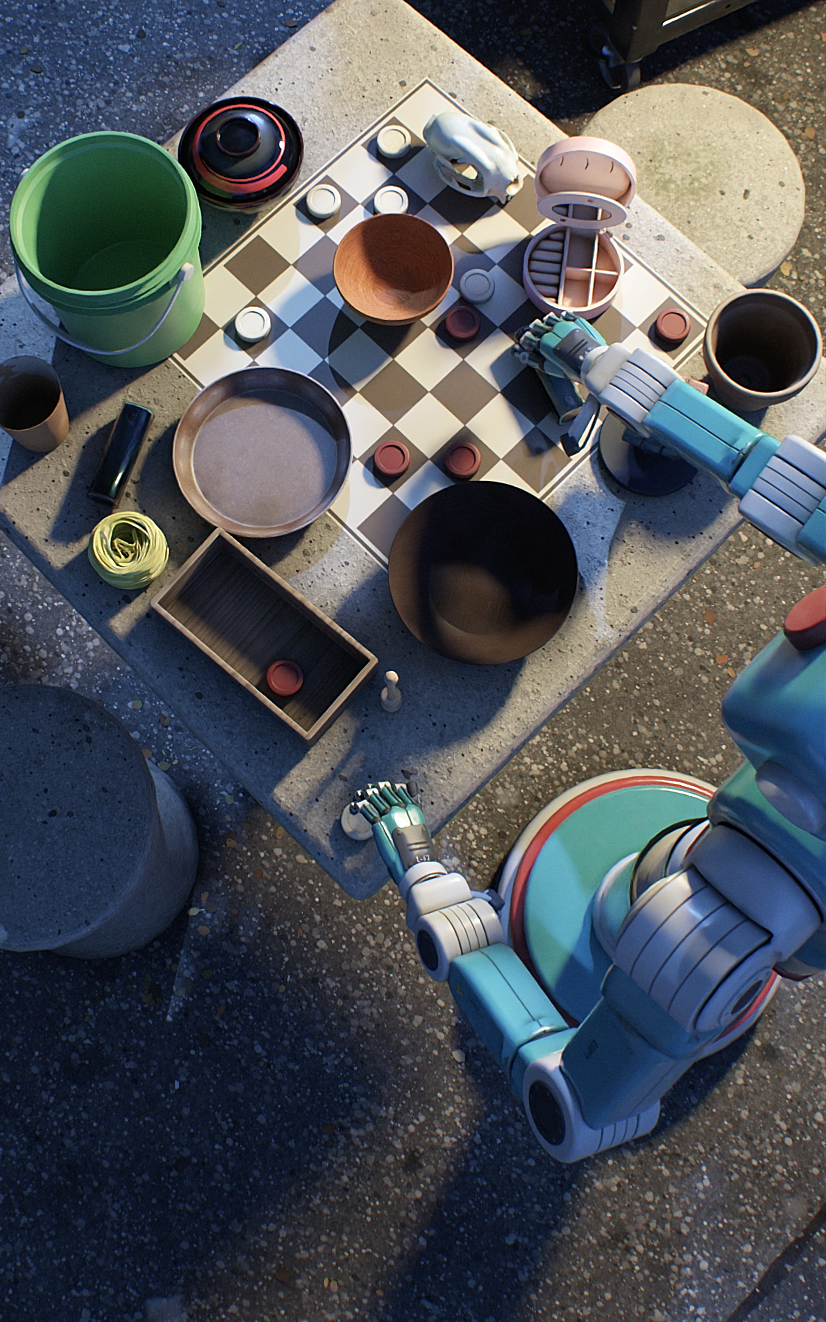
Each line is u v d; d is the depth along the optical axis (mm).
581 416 1444
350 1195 2079
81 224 1617
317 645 1542
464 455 1586
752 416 1593
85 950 2114
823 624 853
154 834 1819
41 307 1668
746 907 981
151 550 1537
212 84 2586
